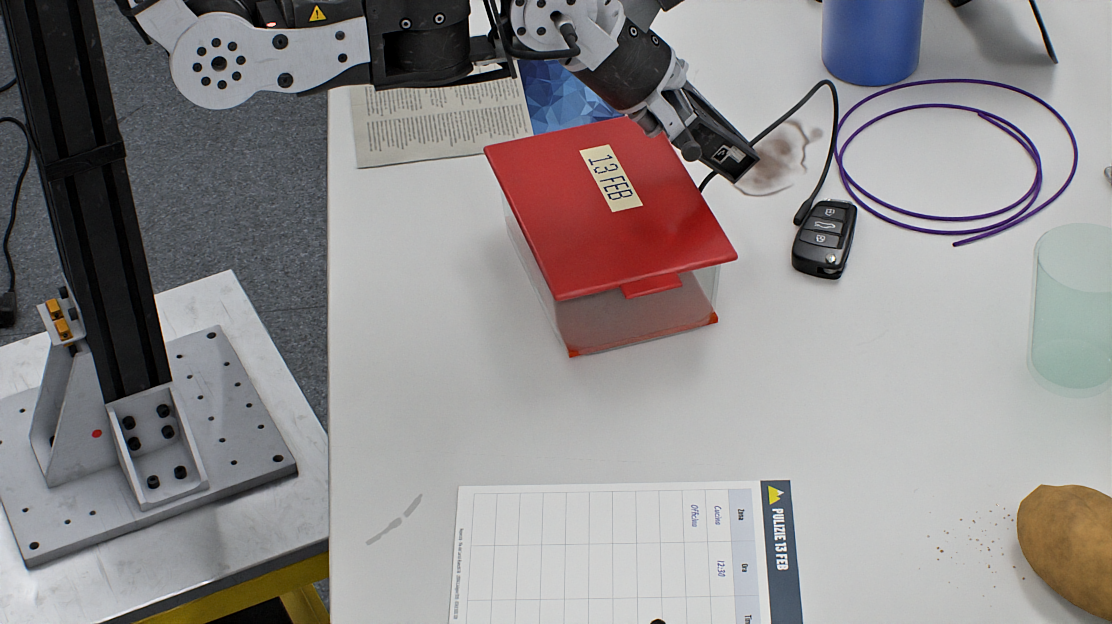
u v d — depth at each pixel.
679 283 1.319
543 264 1.335
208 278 1.872
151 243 2.682
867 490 1.261
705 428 1.310
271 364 1.777
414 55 1.265
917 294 1.403
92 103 1.471
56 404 1.678
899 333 1.372
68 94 1.447
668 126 1.296
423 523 1.256
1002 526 1.232
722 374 1.349
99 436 1.647
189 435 1.640
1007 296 1.397
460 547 1.237
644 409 1.326
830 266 1.409
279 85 1.233
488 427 1.319
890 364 1.349
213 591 1.592
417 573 1.224
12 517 1.630
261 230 2.693
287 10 1.237
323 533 1.619
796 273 1.425
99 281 1.557
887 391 1.329
